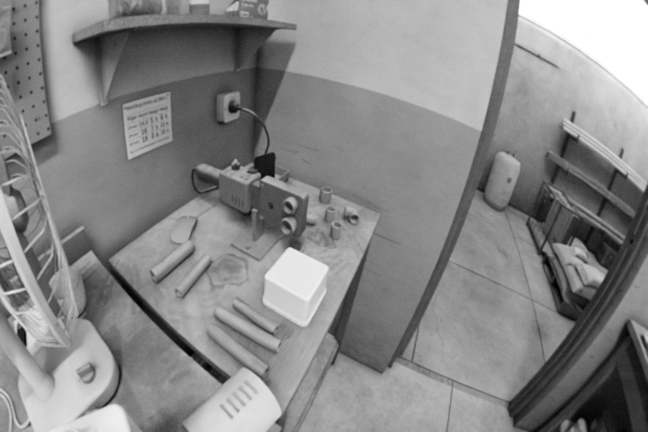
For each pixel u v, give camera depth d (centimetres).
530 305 174.2
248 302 58.8
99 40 42.1
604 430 48.7
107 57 42.6
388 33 71.3
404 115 79.7
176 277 61.1
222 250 70.6
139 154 64.2
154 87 61.7
